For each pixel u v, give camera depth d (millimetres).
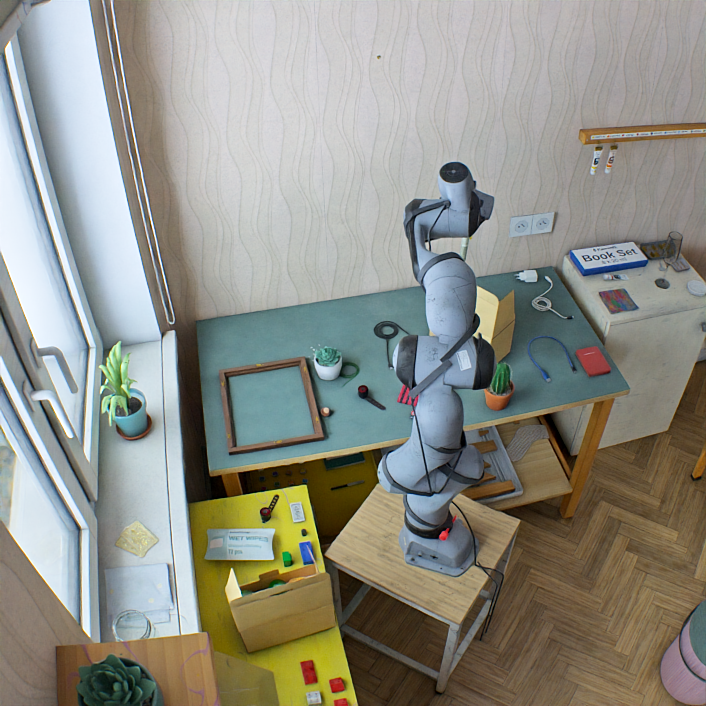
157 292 2296
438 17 1962
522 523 2668
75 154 1752
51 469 1400
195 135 2038
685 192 2595
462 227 1710
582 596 2404
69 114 1678
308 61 1971
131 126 1969
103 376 2088
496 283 2577
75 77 1620
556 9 2011
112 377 1823
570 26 2057
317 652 1657
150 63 1862
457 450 1578
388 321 2428
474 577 1843
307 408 2144
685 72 2242
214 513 1983
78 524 1540
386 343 2352
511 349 2320
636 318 2373
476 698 2127
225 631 1698
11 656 558
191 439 2578
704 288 2464
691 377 3222
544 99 2211
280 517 1976
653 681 2110
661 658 2175
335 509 2509
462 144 2260
